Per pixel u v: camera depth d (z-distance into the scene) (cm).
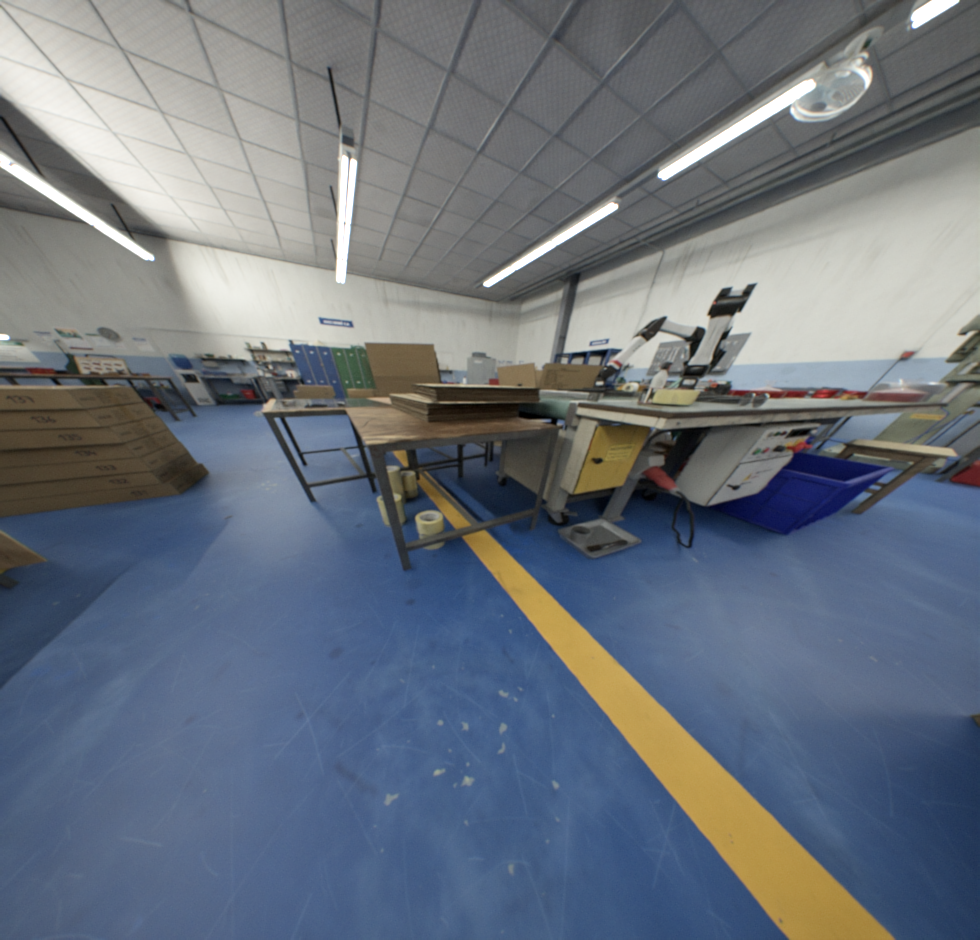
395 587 81.4
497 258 508.7
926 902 33.0
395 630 67.4
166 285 482.6
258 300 546.5
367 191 335.3
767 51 187.4
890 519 131.6
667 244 452.5
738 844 36.9
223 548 98.1
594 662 60.6
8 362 453.8
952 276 261.9
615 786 42.0
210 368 572.6
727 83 207.6
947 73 198.0
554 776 42.9
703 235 410.2
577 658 61.4
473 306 744.0
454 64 199.3
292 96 223.8
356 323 644.2
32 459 109.5
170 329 514.0
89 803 39.2
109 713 49.6
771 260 358.6
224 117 243.7
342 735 47.3
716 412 59.9
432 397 85.2
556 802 40.2
